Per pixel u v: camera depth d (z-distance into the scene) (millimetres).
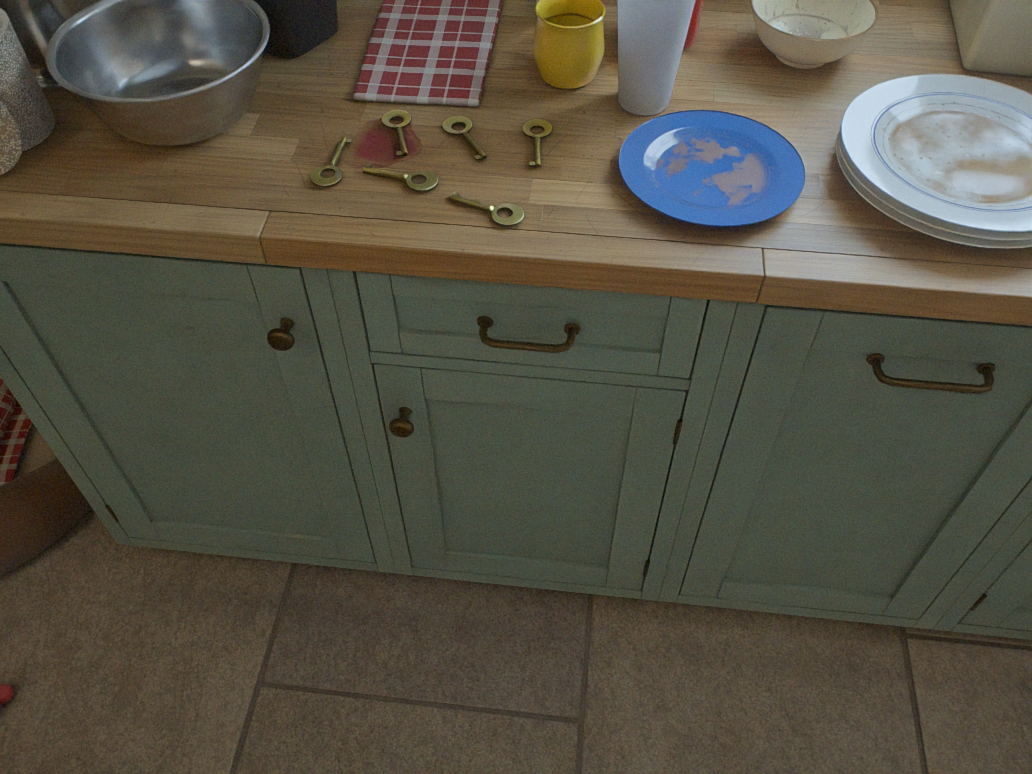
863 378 1054
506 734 1517
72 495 1689
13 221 961
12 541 1618
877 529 1299
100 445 1352
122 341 1161
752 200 956
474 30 1171
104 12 1054
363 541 1491
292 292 1042
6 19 963
